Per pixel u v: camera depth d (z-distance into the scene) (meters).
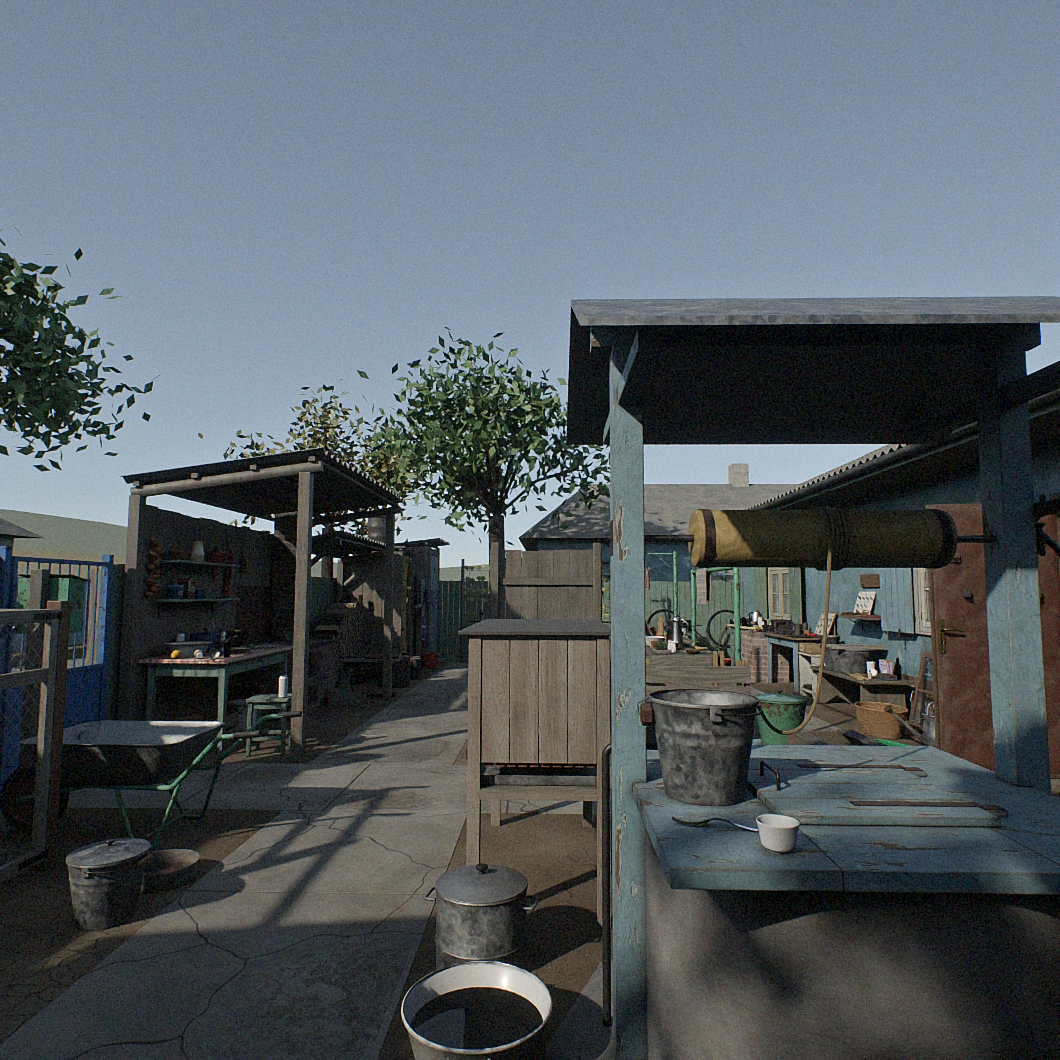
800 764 2.034
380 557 10.854
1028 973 1.349
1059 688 4.819
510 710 2.720
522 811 4.045
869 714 6.174
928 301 1.864
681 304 1.827
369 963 2.387
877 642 7.716
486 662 2.737
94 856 2.647
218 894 2.924
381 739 5.991
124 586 5.355
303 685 5.257
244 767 5.025
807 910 1.408
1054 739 4.801
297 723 5.234
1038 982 1.354
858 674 7.148
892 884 1.316
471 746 2.706
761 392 2.404
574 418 2.535
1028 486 1.965
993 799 1.780
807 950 1.403
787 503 8.838
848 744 3.177
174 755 3.482
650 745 2.108
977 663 4.933
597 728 2.700
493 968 2.079
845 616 7.989
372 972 2.331
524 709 2.719
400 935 2.582
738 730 1.715
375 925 2.658
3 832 3.650
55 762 3.233
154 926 2.644
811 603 9.660
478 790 2.691
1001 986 1.333
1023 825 1.581
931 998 1.328
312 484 5.445
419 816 3.947
